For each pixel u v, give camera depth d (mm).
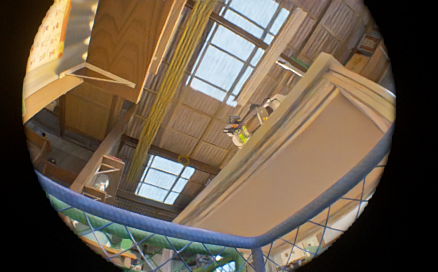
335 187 105
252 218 553
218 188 449
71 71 523
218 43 2257
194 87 2512
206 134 2754
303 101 311
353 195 528
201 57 2199
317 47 2318
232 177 415
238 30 1944
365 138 382
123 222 112
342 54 2254
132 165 2583
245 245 139
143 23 534
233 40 2242
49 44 365
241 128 757
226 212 524
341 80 249
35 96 385
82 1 422
